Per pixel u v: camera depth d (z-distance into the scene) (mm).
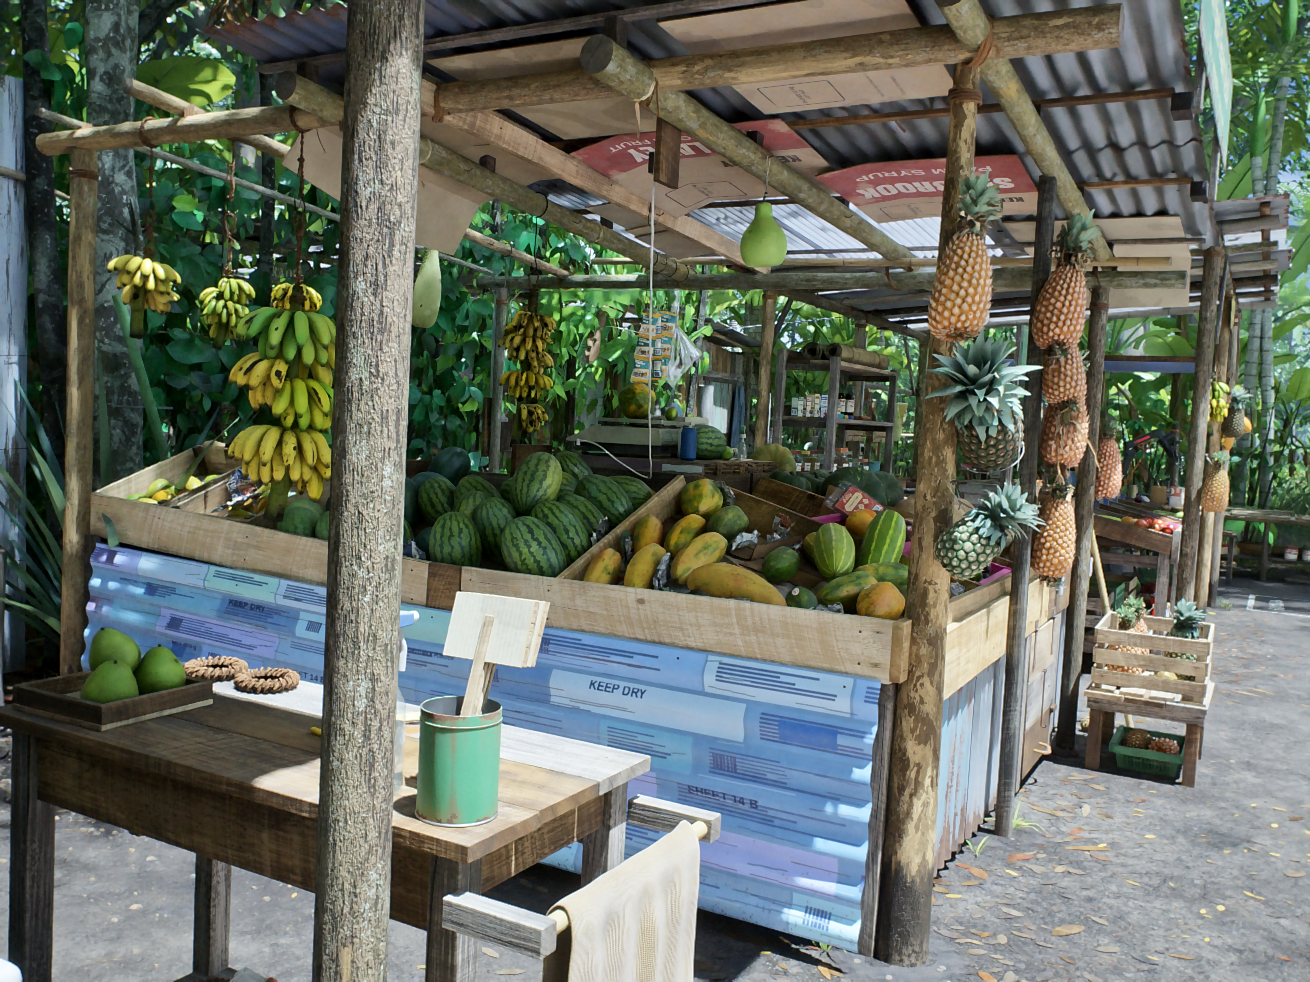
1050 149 3113
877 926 2641
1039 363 3348
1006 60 2566
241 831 1477
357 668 1201
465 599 1404
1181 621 4400
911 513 3937
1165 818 3754
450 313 6851
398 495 1213
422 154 3599
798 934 2611
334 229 6207
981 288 2425
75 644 3986
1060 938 2800
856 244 4996
